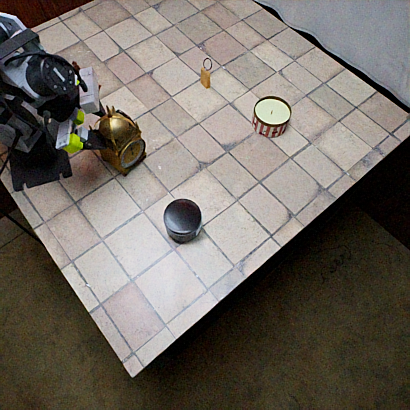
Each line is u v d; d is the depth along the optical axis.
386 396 1.304
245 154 0.808
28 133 0.670
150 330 0.629
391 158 1.333
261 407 1.278
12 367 1.319
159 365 0.936
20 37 0.488
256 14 1.037
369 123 0.858
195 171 0.784
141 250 0.697
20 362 1.327
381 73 0.893
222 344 1.373
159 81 0.905
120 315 0.639
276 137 0.832
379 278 1.508
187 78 0.913
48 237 0.704
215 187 0.766
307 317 1.427
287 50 0.970
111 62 0.933
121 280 0.668
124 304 0.648
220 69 0.930
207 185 0.768
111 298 0.653
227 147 0.815
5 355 1.337
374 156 0.814
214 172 0.784
